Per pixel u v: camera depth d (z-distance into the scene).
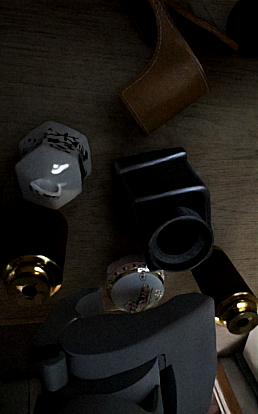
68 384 0.134
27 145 0.251
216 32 0.210
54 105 0.257
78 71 0.247
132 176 0.256
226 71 0.263
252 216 0.346
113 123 0.272
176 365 0.159
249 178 0.320
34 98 0.252
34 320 0.377
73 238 0.326
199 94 0.227
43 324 0.169
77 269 0.347
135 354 0.140
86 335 0.153
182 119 0.279
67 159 0.220
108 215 0.318
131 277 0.298
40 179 0.214
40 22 0.227
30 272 0.224
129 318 0.168
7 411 1.657
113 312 0.390
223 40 0.213
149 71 0.217
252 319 0.279
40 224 0.270
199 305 0.186
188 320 0.165
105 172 0.294
